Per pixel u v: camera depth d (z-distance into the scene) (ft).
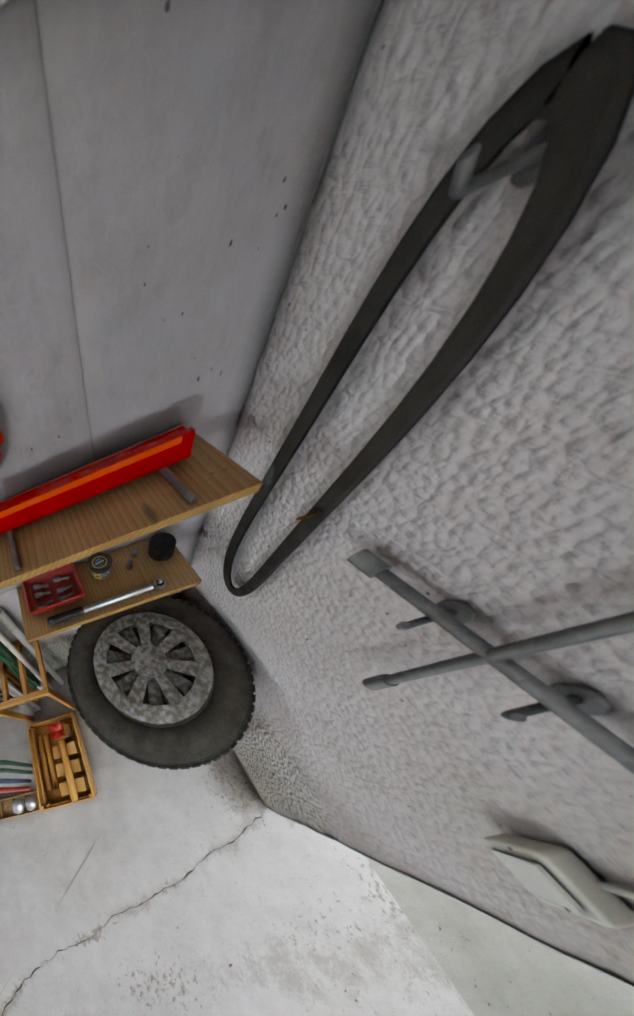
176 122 0.896
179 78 0.837
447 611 1.124
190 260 1.170
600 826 0.968
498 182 0.741
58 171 0.923
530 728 1.046
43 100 0.815
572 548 0.828
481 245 0.795
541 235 0.656
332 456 1.379
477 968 2.754
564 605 0.874
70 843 4.249
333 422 1.319
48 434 1.644
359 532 1.382
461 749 1.293
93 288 1.173
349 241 1.053
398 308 0.994
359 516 1.358
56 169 0.921
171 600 3.316
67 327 1.257
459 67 0.736
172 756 2.486
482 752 1.219
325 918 3.182
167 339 1.387
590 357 0.705
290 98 0.908
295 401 1.469
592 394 0.719
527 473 0.856
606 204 0.630
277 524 1.858
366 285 1.049
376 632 1.485
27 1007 3.510
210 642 2.902
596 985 2.541
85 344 1.326
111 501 1.580
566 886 1.018
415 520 1.158
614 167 0.612
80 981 3.490
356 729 1.835
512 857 1.134
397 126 0.861
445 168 0.808
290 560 1.866
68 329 1.264
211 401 1.710
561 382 0.752
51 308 1.192
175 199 1.026
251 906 3.392
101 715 2.839
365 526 1.347
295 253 1.257
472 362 0.881
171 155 0.946
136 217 1.040
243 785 3.998
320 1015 2.875
